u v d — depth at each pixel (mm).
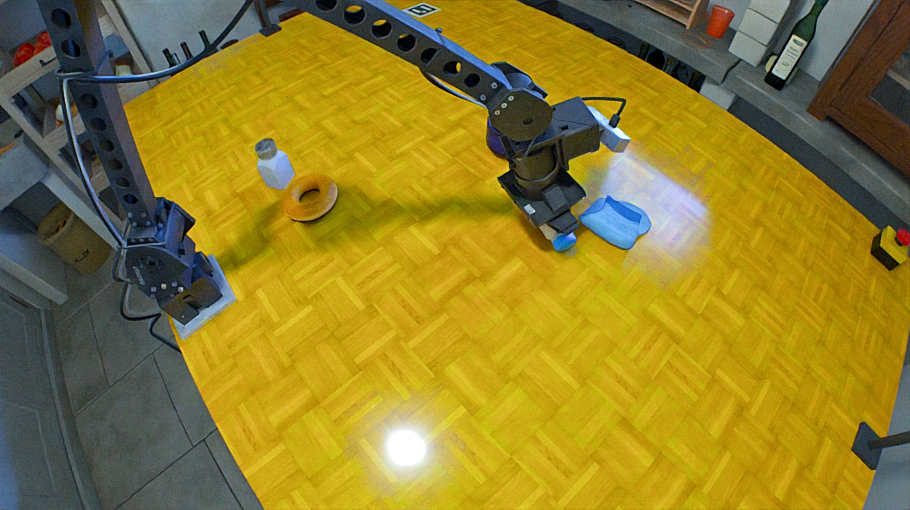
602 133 512
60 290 1457
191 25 1502
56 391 1187
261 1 972
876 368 502
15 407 930
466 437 479
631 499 432
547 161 489
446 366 530
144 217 386
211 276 581
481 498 439
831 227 673
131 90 1196
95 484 1076
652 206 683
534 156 471
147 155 772
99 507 1021
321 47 989
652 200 691
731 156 772
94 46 226
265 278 598
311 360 530
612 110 834
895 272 611
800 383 499
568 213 545
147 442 1190
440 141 763
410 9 1114
